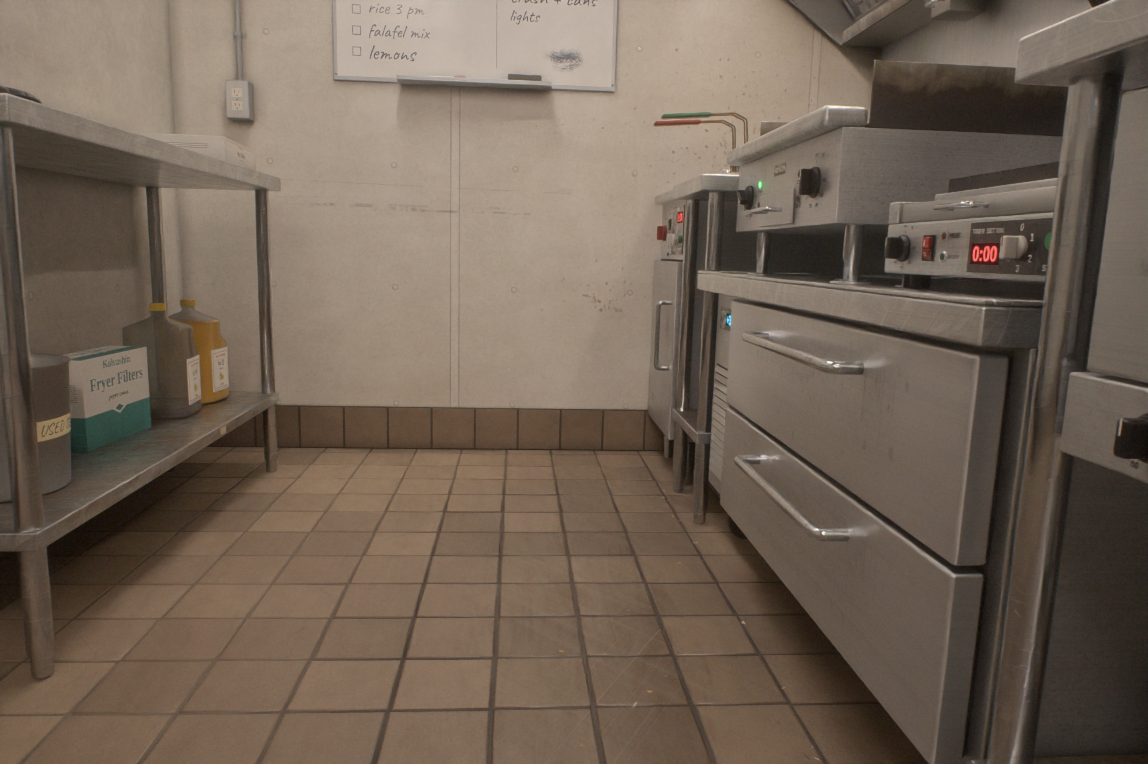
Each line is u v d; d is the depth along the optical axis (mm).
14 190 1159
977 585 824
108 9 2156
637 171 2718
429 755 1109
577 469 2605
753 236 2333
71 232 1996
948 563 850
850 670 1371
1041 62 674
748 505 1537
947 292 1087
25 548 1221
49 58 1888
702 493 2082
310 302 2709
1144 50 588
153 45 2426
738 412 1654
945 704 844
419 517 2097
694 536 2009
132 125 2303
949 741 852
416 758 1102
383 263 2706
